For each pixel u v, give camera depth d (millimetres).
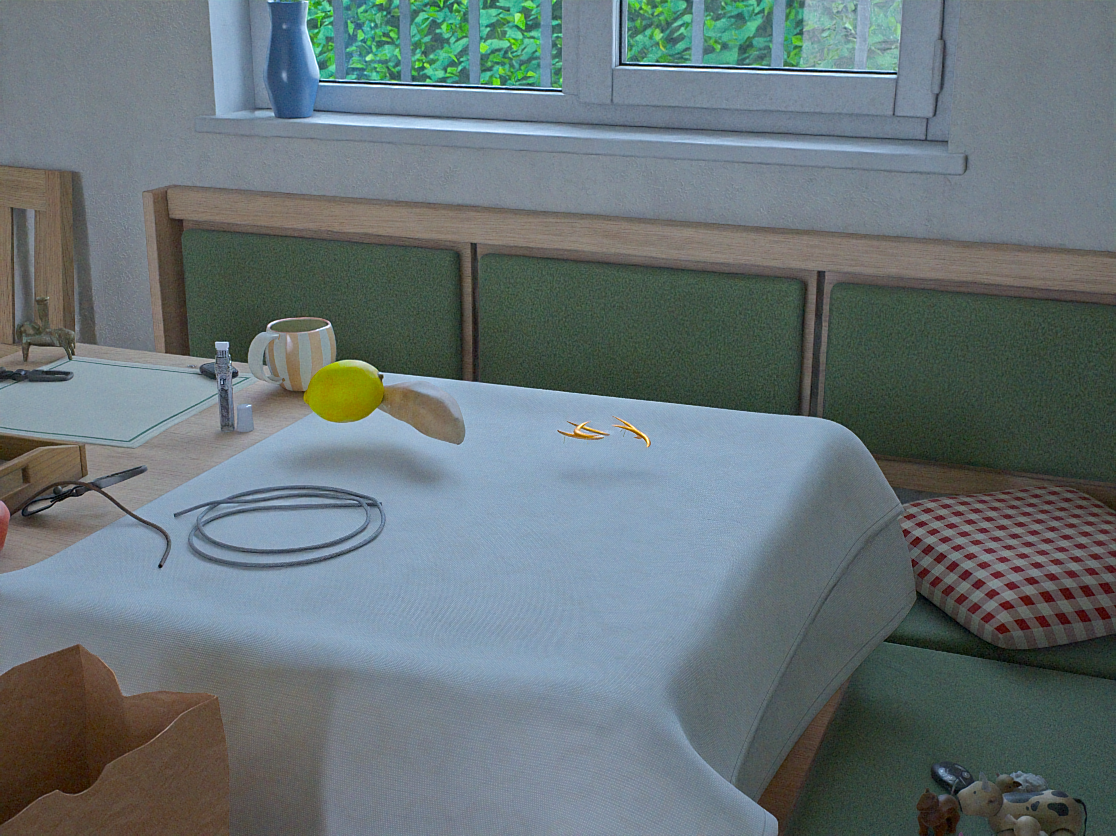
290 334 1952
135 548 1475
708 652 1269
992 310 2187
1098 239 2178
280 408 1926
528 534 1511
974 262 2194
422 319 2550
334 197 2605
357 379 1739
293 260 2612
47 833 948
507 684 1177
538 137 2426
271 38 2595
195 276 2700
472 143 2473
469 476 1675
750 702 1354
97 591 1354
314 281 2609
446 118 2636
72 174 2833
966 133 2204
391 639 1274
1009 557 1917
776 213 2345
